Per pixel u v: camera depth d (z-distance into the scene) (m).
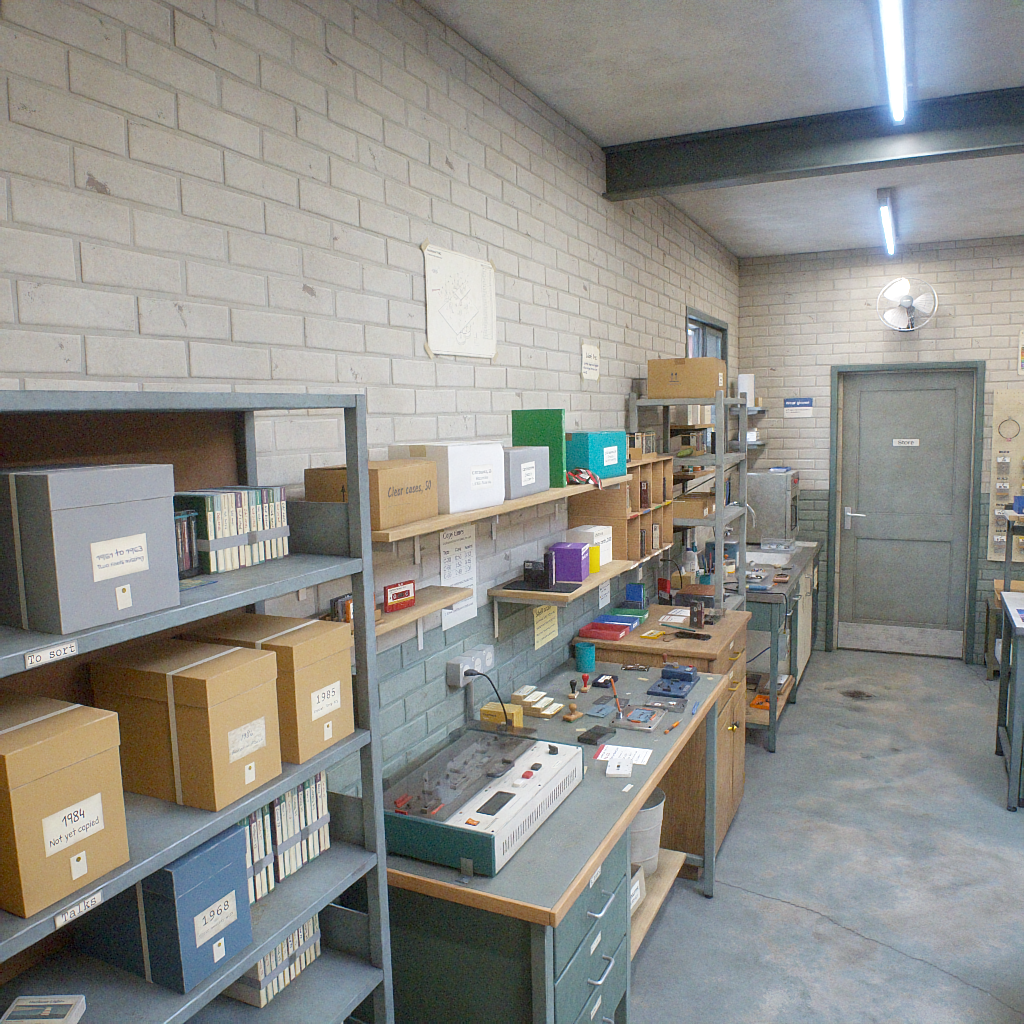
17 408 0.946
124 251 1.423
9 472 1.071
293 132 1.803
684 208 4.607
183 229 1.539
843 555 6.197
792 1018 2.454
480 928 1.752
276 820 1.511
